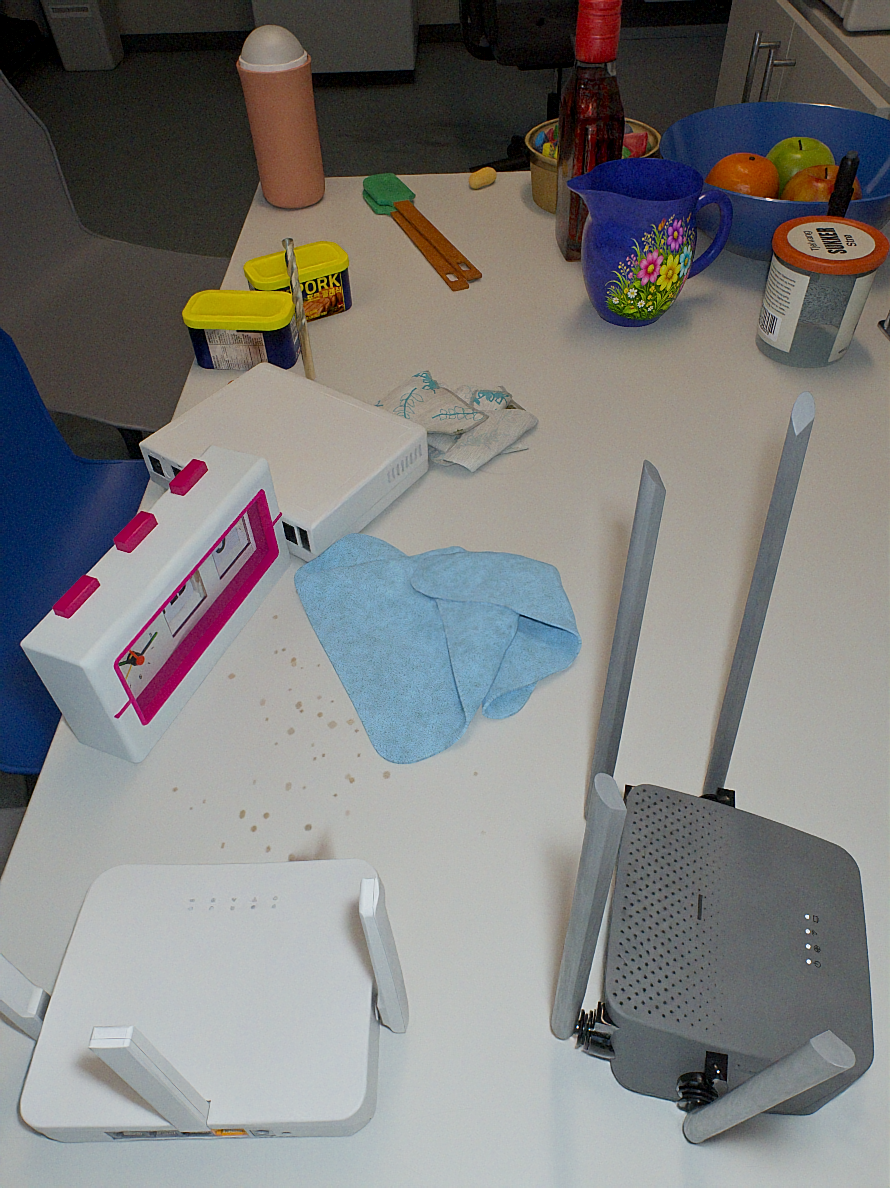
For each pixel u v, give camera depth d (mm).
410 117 3257
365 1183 358
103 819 476
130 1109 352
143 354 1328
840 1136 364
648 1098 376
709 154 956
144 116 3350
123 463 1099
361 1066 357
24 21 3677
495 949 421
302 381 687
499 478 664
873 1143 362
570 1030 369
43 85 3637
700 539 611
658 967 364
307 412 658
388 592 571
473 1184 357
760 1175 356
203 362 775
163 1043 371
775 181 864
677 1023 351
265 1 3259
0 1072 391
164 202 2802
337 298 828
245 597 559
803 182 840
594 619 563
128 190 2876
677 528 620
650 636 552
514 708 514
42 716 856
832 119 937
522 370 764
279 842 463
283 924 409
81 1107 352
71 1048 368
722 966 368
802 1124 368
